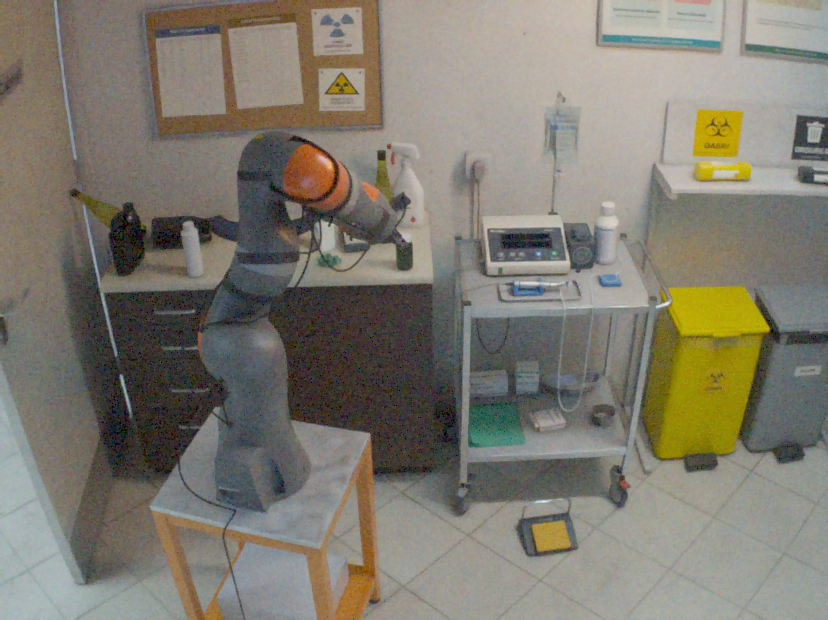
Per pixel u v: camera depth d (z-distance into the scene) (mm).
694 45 2582
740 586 2530
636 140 2774
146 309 2605
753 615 2419
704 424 2978
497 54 2619
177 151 2762
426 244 2697
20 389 2222
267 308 1942
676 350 2827
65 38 2518
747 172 2666
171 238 2672
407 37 2586
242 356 1828
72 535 2517
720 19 2532
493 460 2779
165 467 2949
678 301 2901
